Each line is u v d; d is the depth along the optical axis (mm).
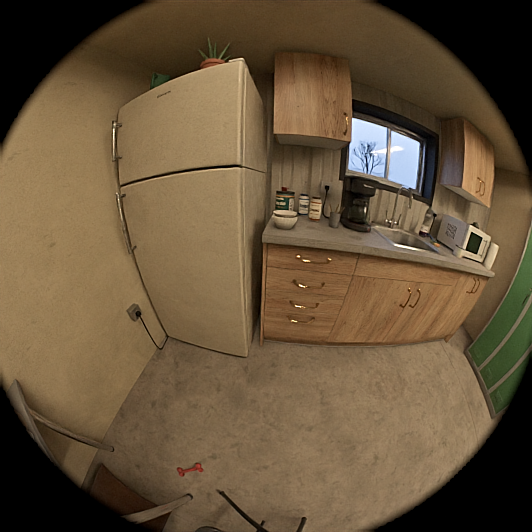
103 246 628
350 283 821
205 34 269
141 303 952
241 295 796
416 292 756
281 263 840
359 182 758
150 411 648
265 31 287
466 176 478
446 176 676
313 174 1089
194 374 960
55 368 262
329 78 507
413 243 988
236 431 645
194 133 473
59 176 286
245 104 447
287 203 1062
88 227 516
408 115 625
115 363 663
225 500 249
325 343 1179
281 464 464
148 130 470
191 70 590
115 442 361
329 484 307
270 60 561
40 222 249
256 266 1099
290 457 499
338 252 754
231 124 446
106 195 585
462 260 613
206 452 504
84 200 460
